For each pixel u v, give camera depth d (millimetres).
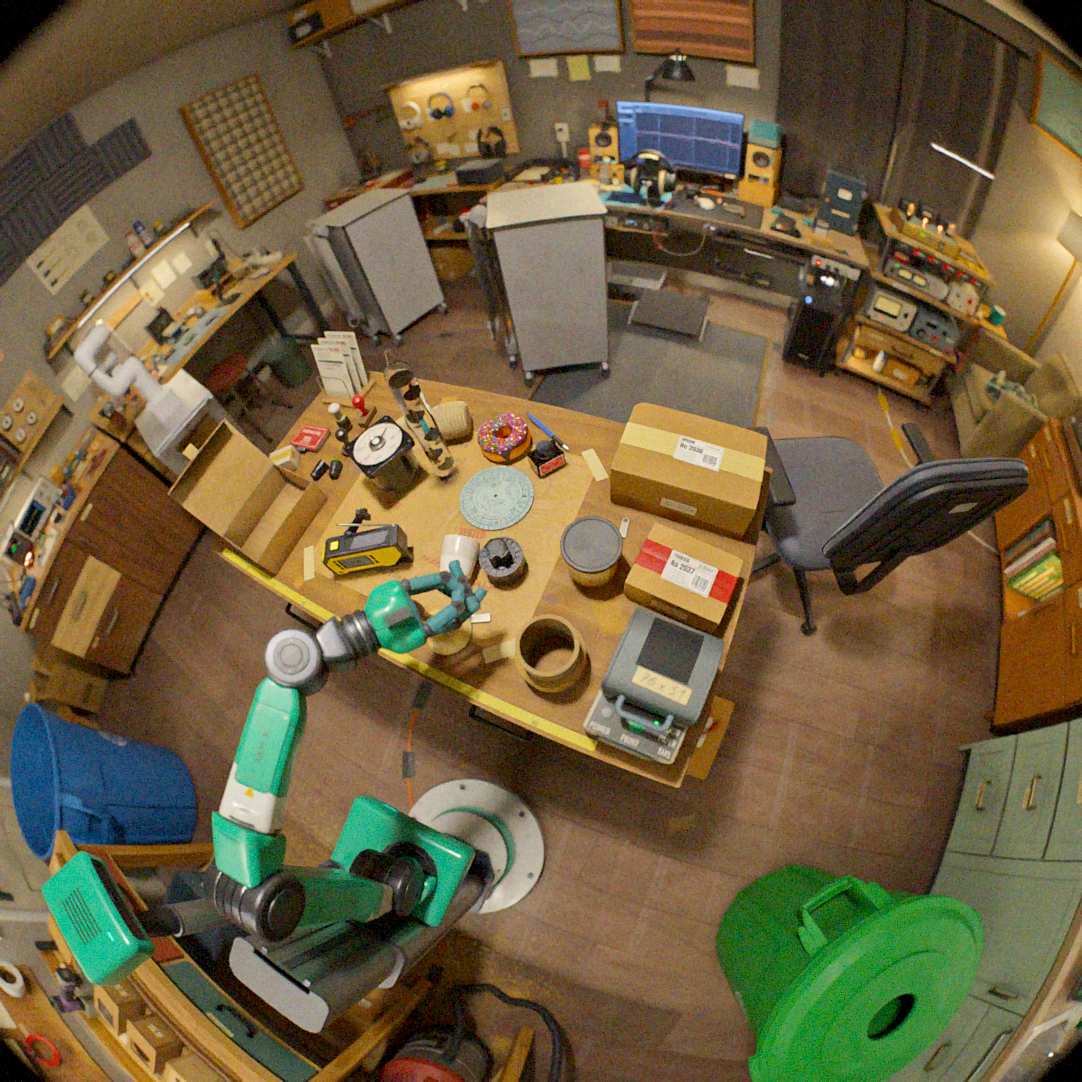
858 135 1097
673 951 1020
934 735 1168
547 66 1408
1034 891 388
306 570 811
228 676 1650
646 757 542
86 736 993
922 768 1127
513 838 1235
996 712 1025
